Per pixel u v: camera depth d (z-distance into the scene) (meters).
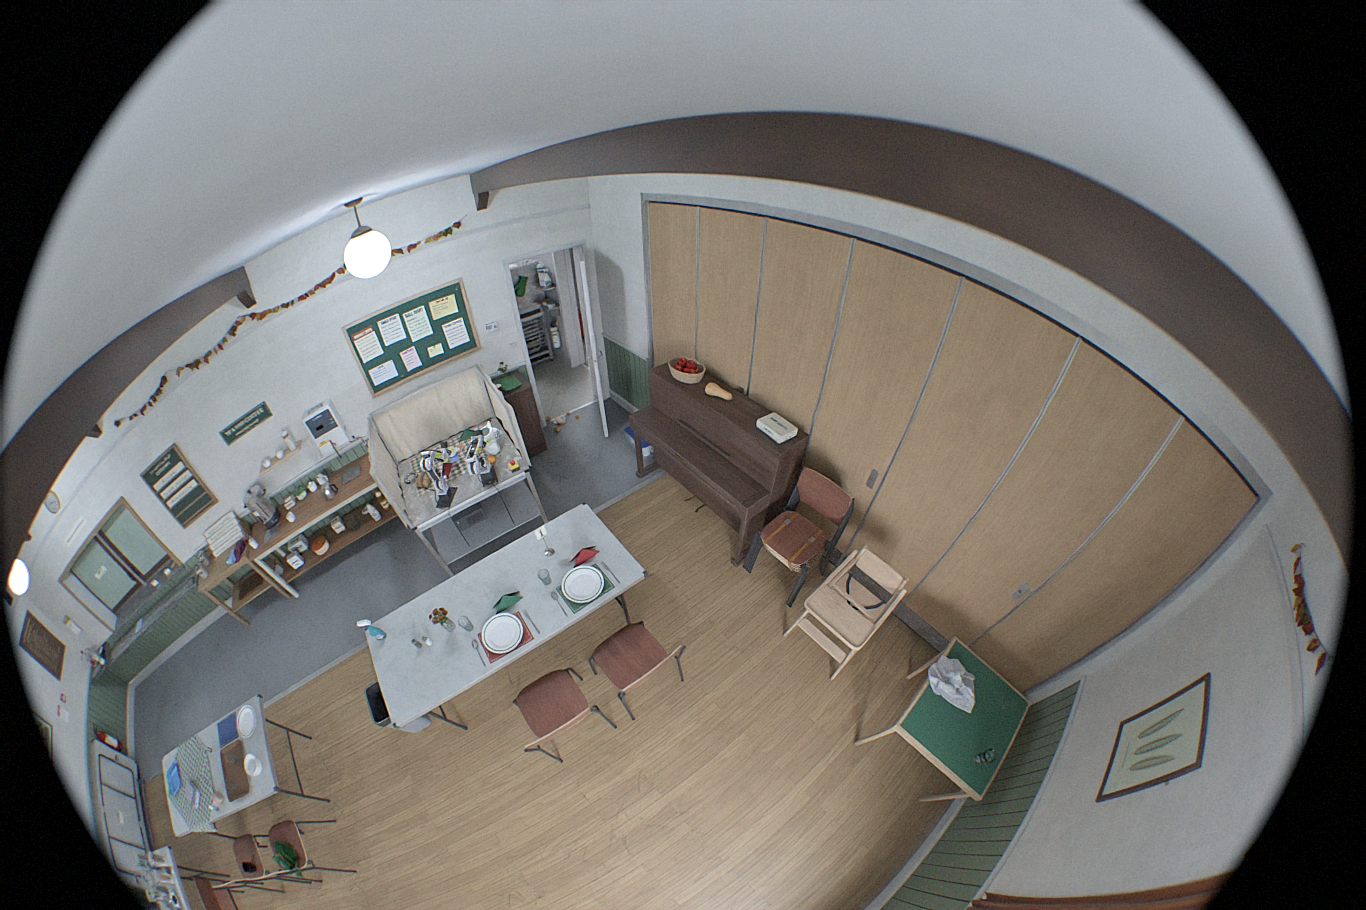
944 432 1.882
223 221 0.316
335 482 2.950
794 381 2.627
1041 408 1.347
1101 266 0.344
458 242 2.735
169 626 1.867
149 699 1.349
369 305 2.529
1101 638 1.329
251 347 1.900
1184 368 0.612
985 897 0.737
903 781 1.939
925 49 0.157
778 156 0.745
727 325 2.857
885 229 1.518
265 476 2.507
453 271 2.876
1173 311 0.251
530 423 3.956
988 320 1.386
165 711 1.398
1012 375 1.411
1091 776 0.800
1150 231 0.220
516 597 2.215
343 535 3.148
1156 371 0.745
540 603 2.223
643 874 1.642
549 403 4.994
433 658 1.929
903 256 1.565
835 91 0.400
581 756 2.196
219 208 0.241
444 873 1.472
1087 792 0.746
